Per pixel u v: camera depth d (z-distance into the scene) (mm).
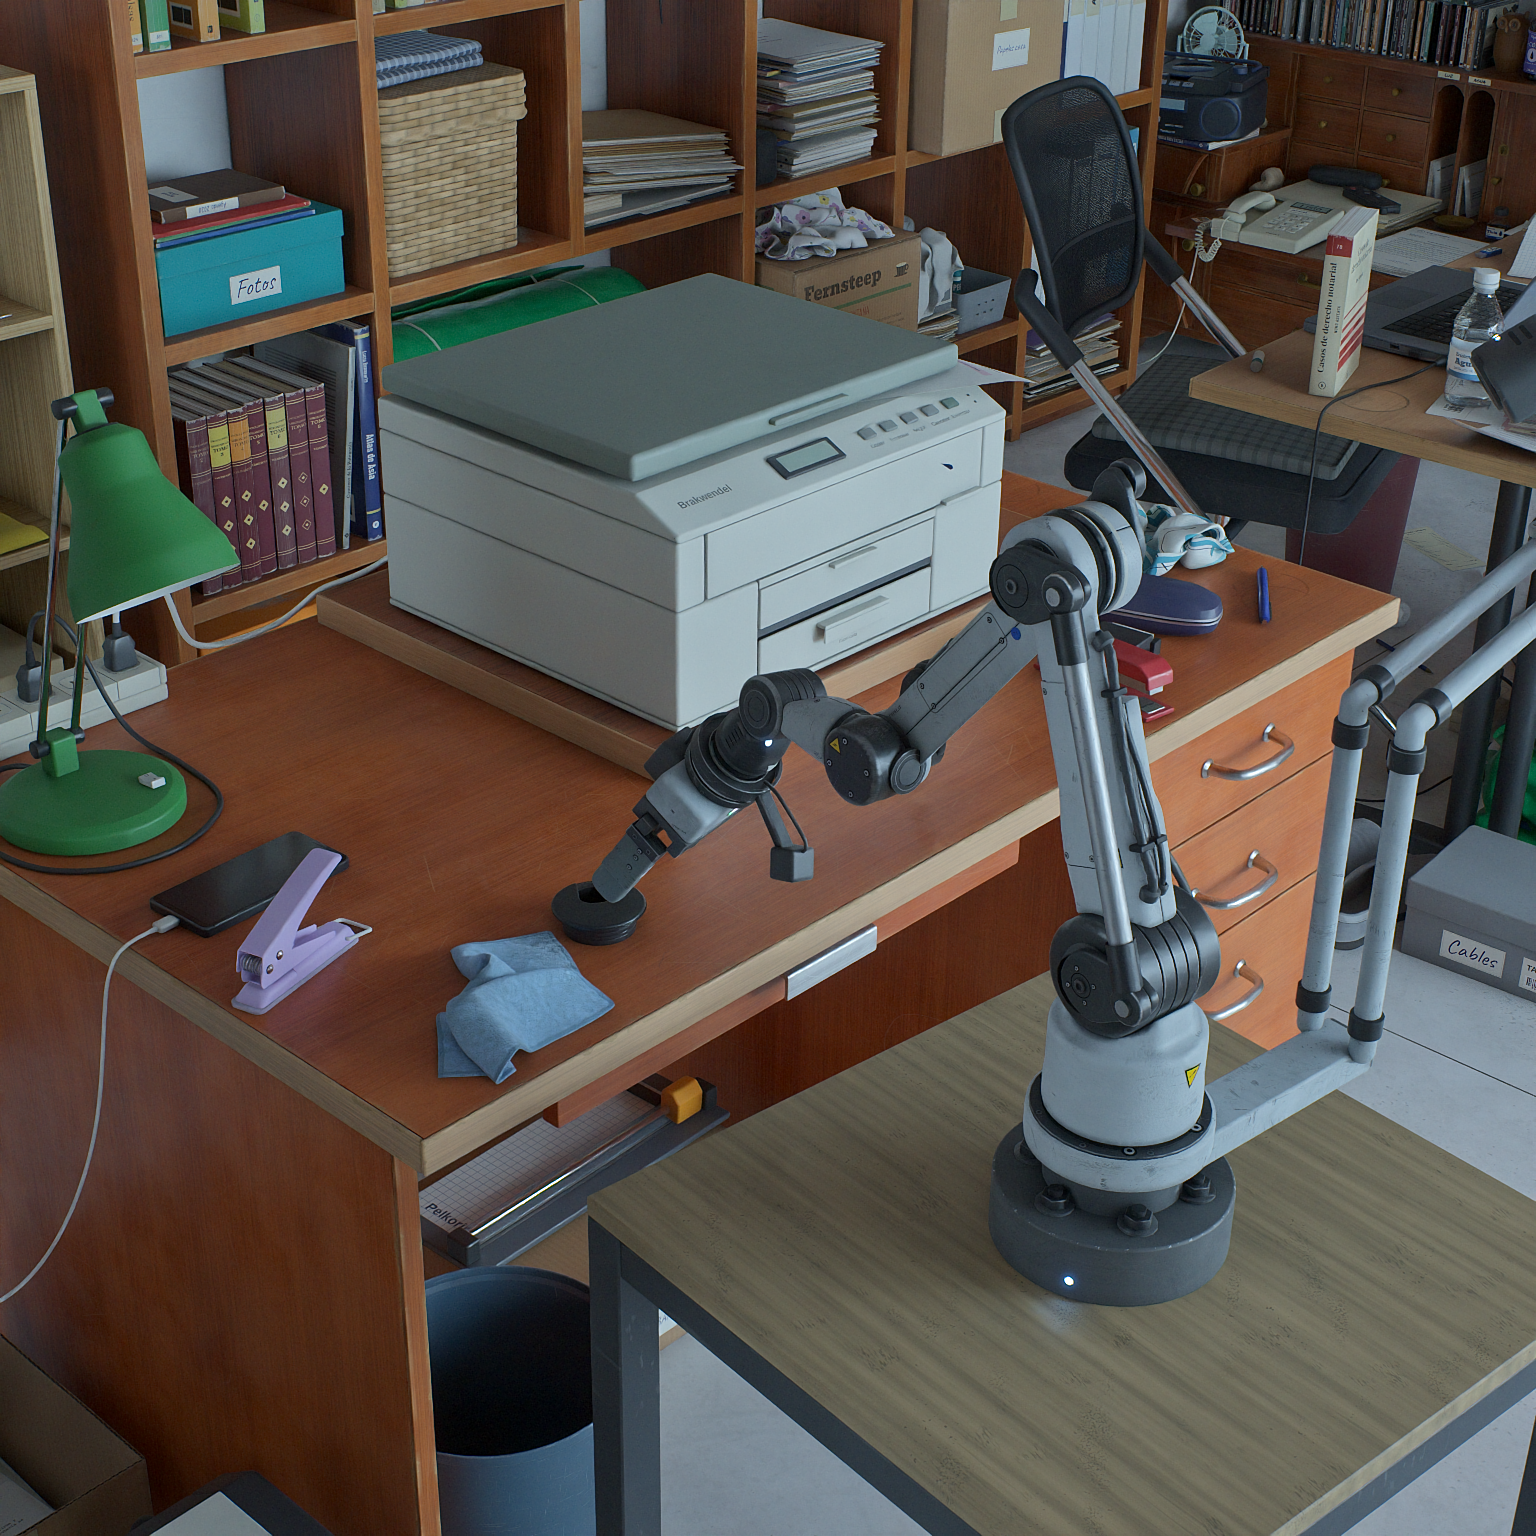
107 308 3457
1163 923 1489
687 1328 1588
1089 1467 1421
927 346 2359
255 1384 2041
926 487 2307
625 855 1804
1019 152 3390
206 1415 2131
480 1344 2293
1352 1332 1527
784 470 2176
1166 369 3737
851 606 2283
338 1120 1790
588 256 4459
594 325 2402
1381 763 3804
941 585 2378
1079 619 1387
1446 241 4971
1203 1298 1554
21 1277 2320
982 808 2121
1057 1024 1529
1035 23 4536
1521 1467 2460
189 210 3491
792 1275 1568
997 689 1556
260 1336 2003
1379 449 3560
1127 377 5283
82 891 1977
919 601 2360
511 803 2117
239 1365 2050
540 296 4108
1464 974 3264
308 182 3707
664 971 1884
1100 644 1435
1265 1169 1673
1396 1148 1696
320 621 2437
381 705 2281
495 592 2272
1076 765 1464
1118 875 1423
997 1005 1848
